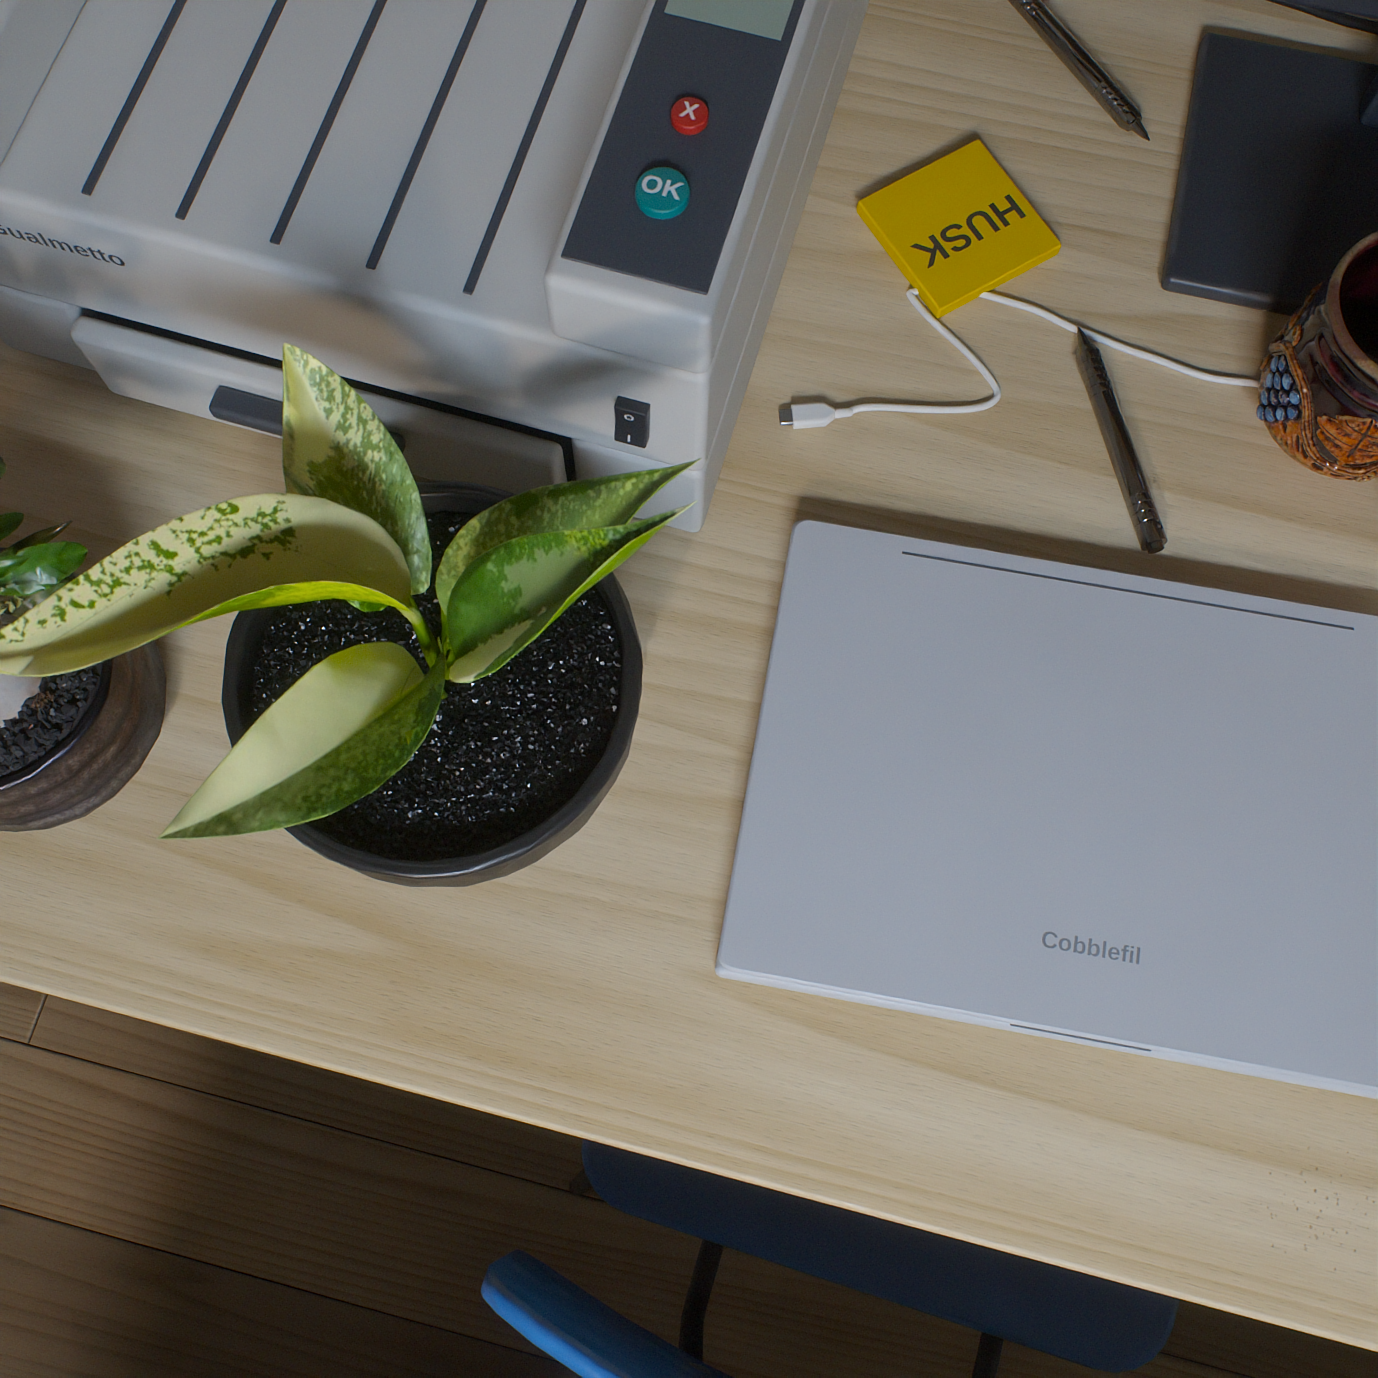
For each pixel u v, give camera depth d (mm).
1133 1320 853
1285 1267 591
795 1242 866
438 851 537
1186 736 641
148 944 629
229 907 634
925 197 734
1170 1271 590
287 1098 1324
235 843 642
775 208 606
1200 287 719
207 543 437
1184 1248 593
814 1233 867
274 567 457
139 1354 1259
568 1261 1283
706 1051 616
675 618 675
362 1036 617
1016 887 621
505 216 565
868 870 623
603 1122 607
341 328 588
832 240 738
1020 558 667
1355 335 700
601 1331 604
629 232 514
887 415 708
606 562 420
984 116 761
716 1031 618
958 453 702
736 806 648
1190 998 607
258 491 694
